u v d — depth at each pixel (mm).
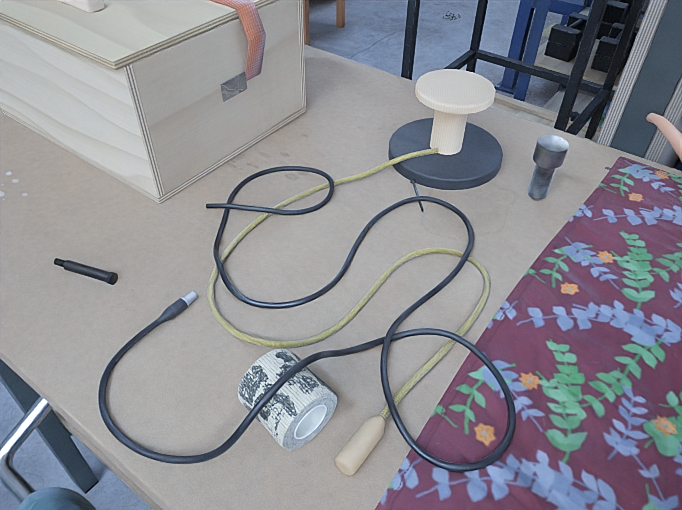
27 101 641
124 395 418
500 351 449
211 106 581
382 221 565
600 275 512
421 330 455
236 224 560
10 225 556
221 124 604
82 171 623
